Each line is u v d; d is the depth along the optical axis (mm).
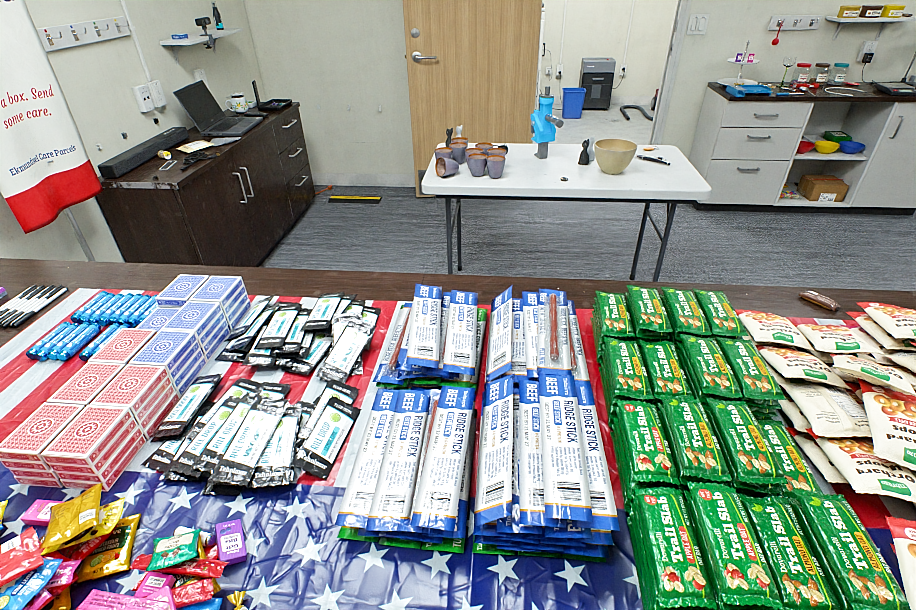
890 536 638
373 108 3777
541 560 621
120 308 1058
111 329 999
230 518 675
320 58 3612
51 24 2026
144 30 2535
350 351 920
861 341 839
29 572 557
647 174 2201
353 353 918
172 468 726
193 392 851
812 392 750
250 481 698
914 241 3178
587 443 676
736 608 504
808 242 3193
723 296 916
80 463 678
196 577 586
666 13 5630
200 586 563
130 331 898
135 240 2373
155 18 2609
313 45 3567
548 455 640
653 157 2342
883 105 3137
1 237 1861
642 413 707
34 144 1782
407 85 3658
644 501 595
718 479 609
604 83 5809
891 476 615
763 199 3457
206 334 931
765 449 632
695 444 641
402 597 588
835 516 556
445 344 882
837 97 3037
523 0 3201
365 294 1124
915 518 658
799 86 3227
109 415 731
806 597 503
